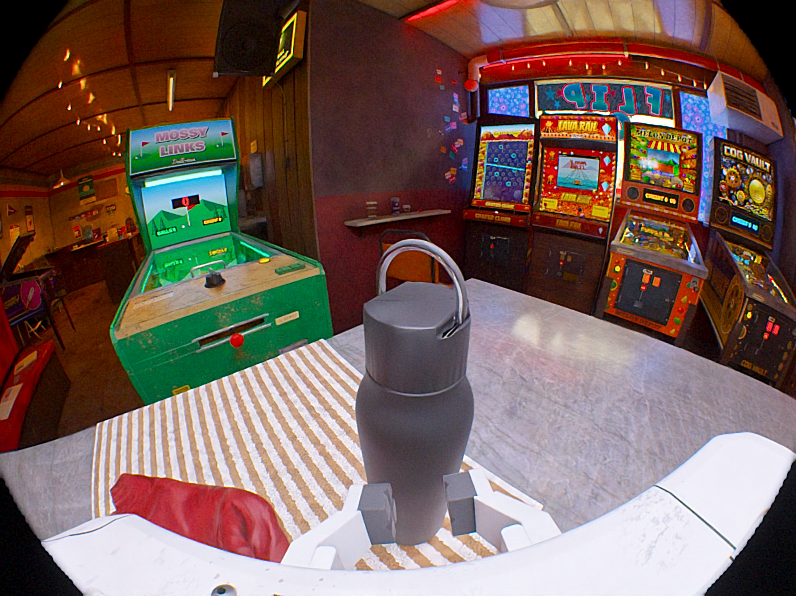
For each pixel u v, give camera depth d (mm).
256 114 2108
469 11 1429
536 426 322
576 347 488
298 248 2055
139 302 570
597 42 1373
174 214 1382
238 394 386
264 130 2034
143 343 471
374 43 1575
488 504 60
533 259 2209
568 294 2044
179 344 542
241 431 316
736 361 613
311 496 239
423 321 103
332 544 54
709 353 1381
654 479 189
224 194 1595
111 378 1375
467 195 2980
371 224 1932
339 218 1884
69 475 138
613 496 194
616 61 1458
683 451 202
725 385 265
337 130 1651
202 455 266
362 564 170
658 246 1303
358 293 2207
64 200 2729
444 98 2281
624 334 509
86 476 159
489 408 367
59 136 1379
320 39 1303
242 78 2252
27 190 1471
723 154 844
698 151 1036
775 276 531
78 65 607
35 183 1728
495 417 349
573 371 420
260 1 947
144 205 1216
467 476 77
